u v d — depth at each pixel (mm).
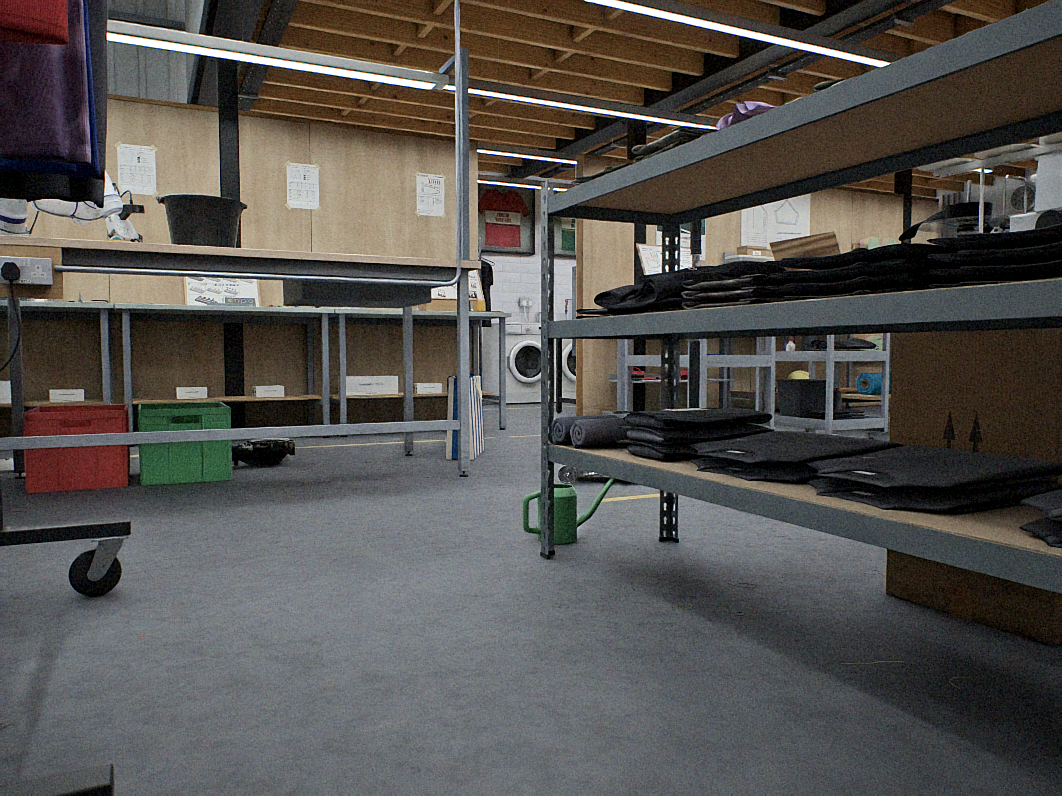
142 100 4918
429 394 5475
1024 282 909
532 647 1397
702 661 1333
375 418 5668
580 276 6396
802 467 1441
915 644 1410
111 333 4867
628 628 1494
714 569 1904
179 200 3265
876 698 1188
